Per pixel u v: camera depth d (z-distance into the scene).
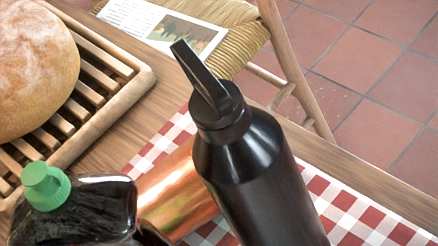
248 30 1.406
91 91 0.949
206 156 0.585
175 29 1.458
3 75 0.892
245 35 1.401
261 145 0.579
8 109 0.894
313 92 1.865
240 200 0.600
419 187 1.624
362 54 1.888
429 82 1.776
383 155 1.698
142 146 0.908
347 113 1.796
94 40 1.010
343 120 1.788
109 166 0.906
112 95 0.956
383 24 1.924
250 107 0.590
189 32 1.441
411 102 1.758
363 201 0.772
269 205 0.610
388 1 1.965
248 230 0.637
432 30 1.864
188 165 0.764
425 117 1.723
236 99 0.559
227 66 1.375
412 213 0.749
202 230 0.811
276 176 0.595
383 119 1.755
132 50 1.013
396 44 1.873
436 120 1.709
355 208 0.770
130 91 0.938
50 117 0.944
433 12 1.897
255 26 1.407
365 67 1.861
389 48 1.872
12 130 0.909
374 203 0.767
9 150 0.965
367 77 1.841
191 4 1.492
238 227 0.640
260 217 0.619
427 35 1.860
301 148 0.835
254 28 1.403
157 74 0.972
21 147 0.929
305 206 0.649
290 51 1.468
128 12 1.531
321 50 1.937
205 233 0.808
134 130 0.927
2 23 0.924
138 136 0.919
